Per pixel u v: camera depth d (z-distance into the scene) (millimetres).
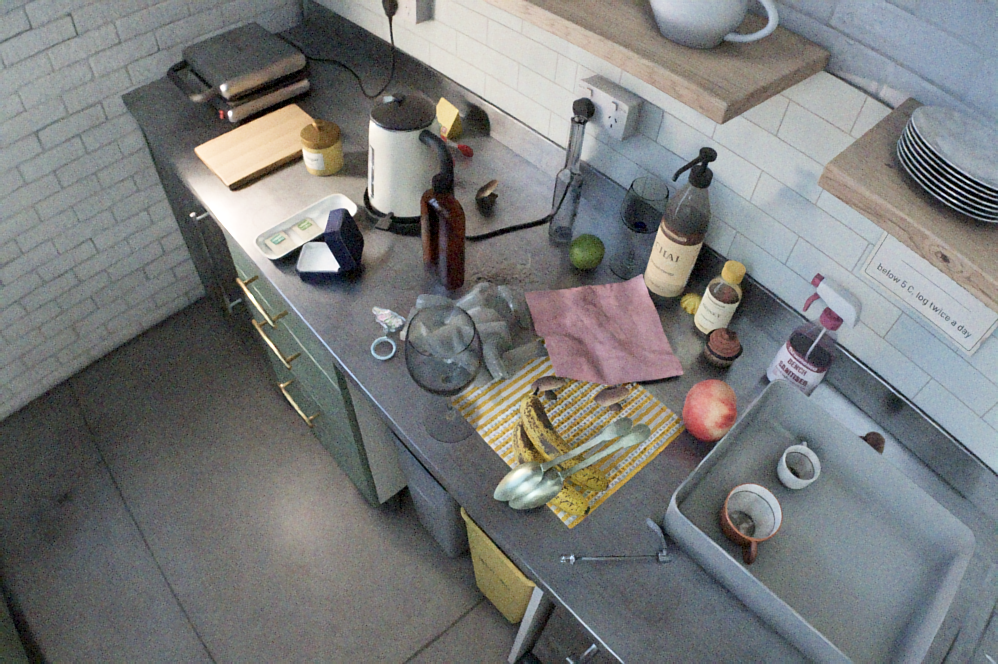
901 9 634
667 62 658
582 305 1079
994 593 786
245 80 1329
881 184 548
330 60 1592
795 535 846
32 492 1713
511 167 1328
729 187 988
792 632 726
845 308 834
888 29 659
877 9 655
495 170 1319
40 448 1809
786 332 1044
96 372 2007
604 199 1229
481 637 1580
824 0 702
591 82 1046
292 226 1175
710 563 788
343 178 1282
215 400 1973
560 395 978
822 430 896
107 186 1683
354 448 1410
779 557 826
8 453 1785
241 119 1408
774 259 992
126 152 1663
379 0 1436
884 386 930
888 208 531
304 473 1840
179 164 1302
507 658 1549
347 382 1207
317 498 1794
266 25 1723
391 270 1125
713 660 741
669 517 806
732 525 790
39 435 1838
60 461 1789
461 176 1300
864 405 982
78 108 1470
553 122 1227
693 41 676
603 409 966
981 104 616
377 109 1059
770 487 893
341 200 1221
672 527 810
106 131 1574
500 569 1294
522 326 1062
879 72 701
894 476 829
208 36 1616
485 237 1189
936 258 516
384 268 1127
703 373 1021
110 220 1761
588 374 977
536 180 1305
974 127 553
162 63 1570
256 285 1327
